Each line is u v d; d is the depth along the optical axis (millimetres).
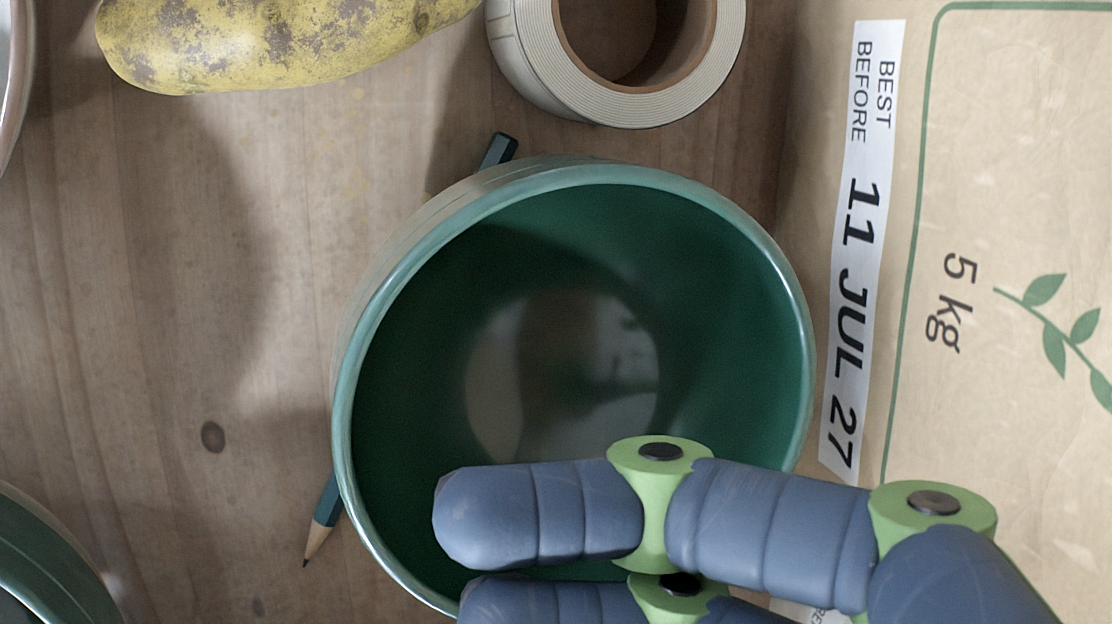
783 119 240
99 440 206
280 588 238
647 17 217
